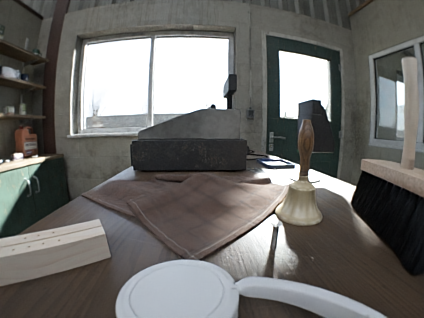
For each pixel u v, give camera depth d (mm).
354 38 1600
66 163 1468
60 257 129
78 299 104
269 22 1507
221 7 1435
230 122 605
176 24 1418
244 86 1576
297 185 270
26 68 1163
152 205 283
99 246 158
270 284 107
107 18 1314
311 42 1579
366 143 1639
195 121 591
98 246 157
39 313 77
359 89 1674
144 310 82
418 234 124
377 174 231
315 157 1763
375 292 109
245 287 108
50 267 120
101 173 1530
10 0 734
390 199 191
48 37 1239
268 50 1550
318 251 185
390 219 180
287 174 581
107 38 1447
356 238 199
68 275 126
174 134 589
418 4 762
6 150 1040
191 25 1451
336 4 1564
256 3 1489
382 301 98
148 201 289
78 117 1528
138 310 81
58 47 1282
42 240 128
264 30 1515
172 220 260
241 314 112
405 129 189
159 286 102
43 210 1111
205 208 288
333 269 151
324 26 1571
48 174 1209
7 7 735
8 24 810
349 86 1703
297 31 1550
